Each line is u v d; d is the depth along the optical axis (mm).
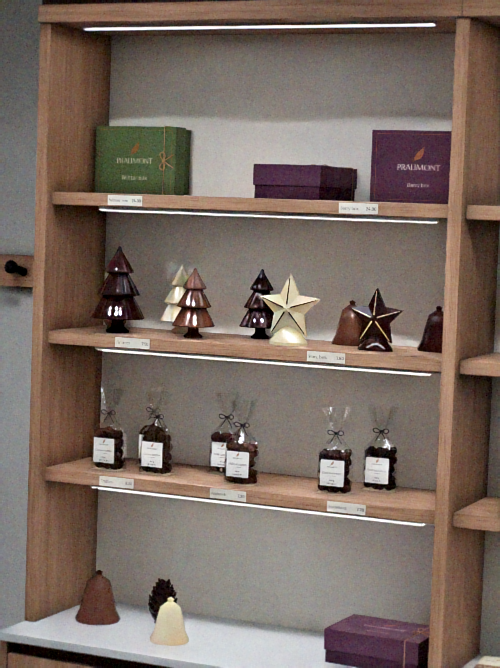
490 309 3683
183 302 3804
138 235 4078
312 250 3893
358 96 3828
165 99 4029
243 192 3957
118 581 4150
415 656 3564
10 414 4272
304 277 3905
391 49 3790
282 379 3941
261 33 3890
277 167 3670
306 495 3664
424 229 3779
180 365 4049
